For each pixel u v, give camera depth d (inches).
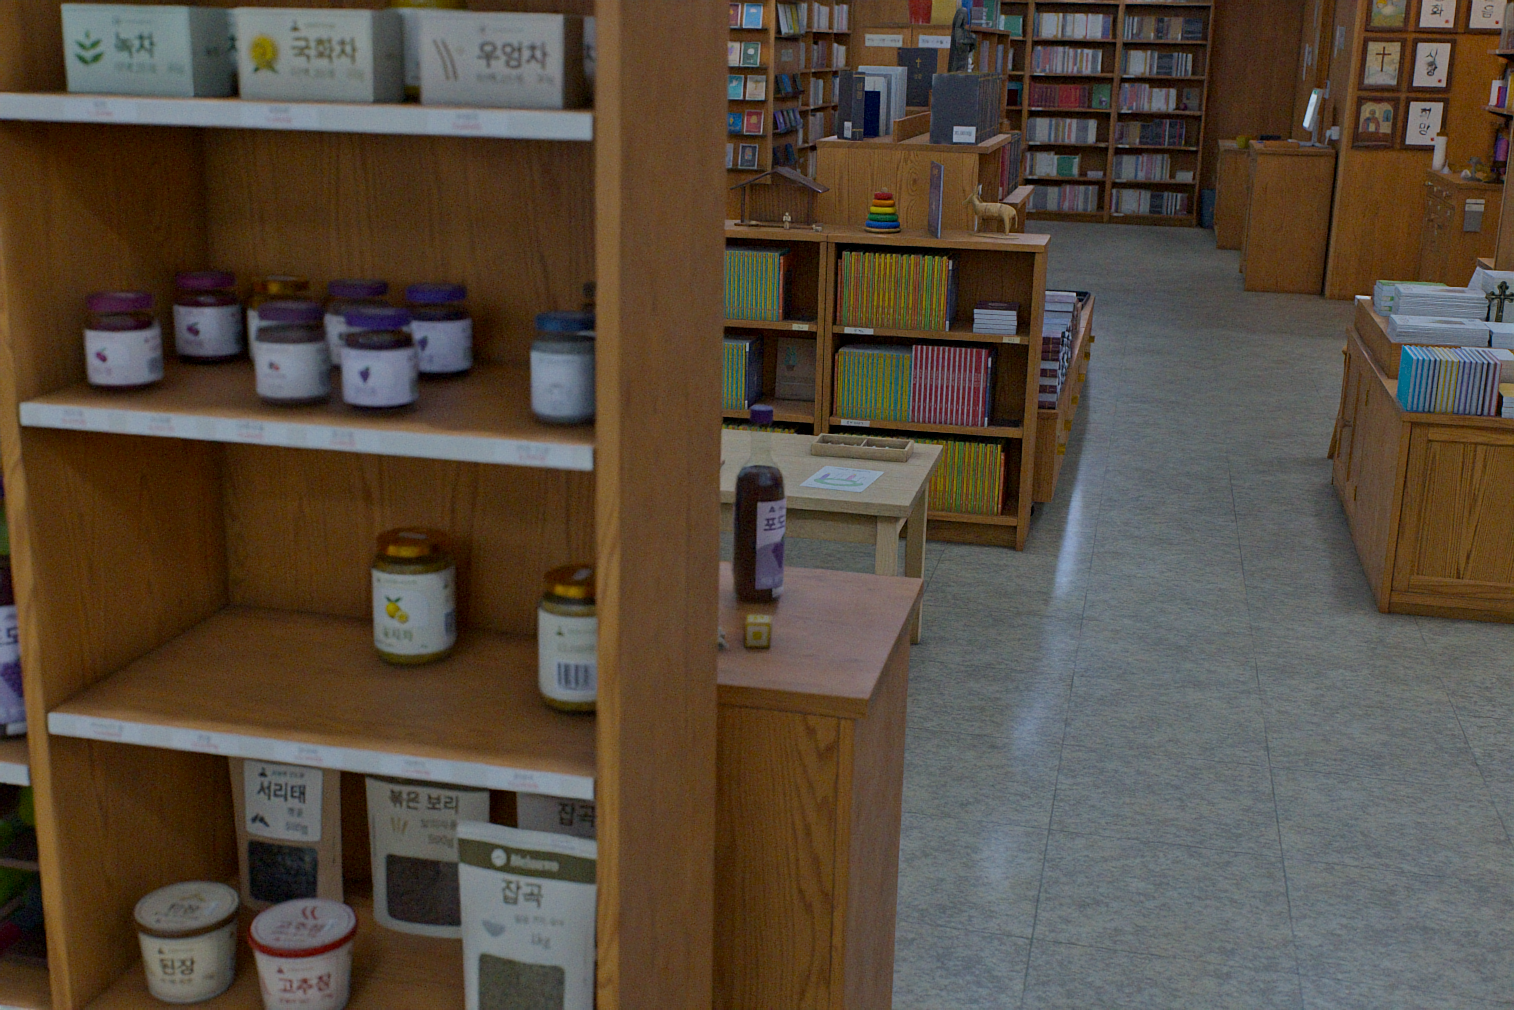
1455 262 369.42
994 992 111.93
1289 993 112.65
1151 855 131.50
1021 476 207.61
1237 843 133.84
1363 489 211.42
